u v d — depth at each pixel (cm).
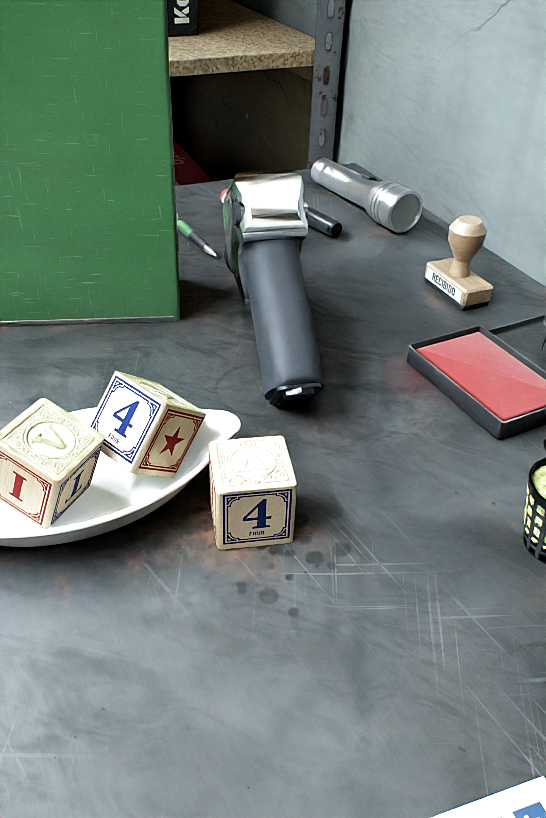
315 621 39.6
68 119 52.9
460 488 48.1
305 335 51.0
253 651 38.0
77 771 32.9
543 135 68.5
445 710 35.7
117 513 40.9
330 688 36.5
